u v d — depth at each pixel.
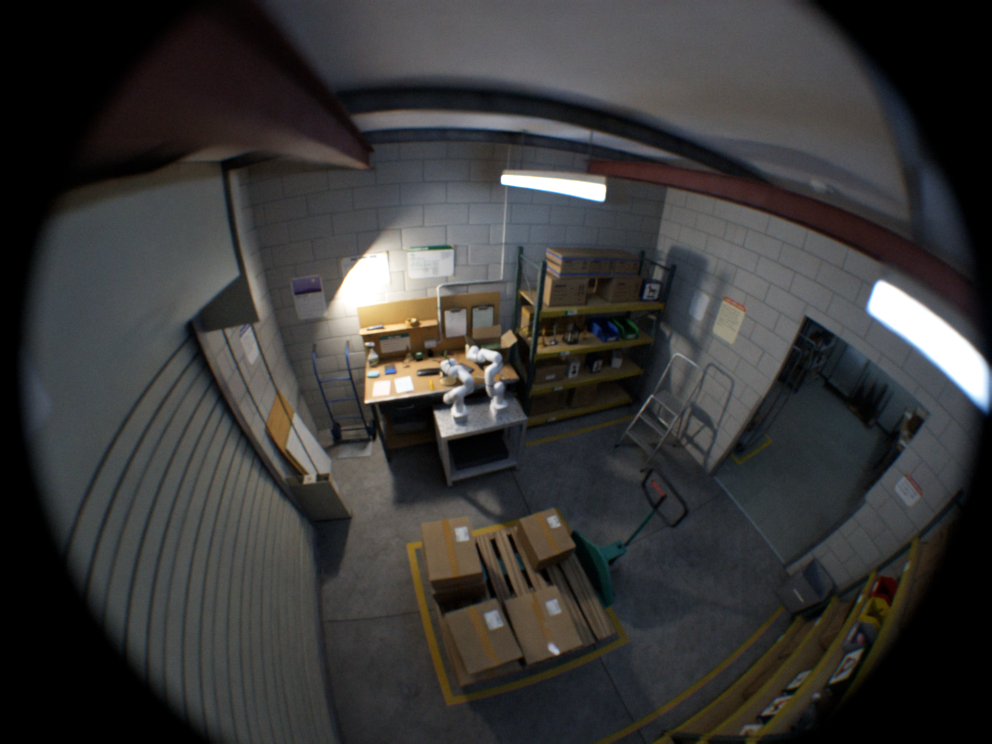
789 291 1.928
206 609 0.673
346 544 2.256
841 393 4.409
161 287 0.584
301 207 2.073
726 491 2.803
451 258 2.786
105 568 0.279
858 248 0.743
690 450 3.311
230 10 0.085
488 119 1.421
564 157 2.526
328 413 3.272
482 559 2.298
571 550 2.058
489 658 1.137
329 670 1.311
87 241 0.246
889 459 2.038
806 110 0.333
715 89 0.469
